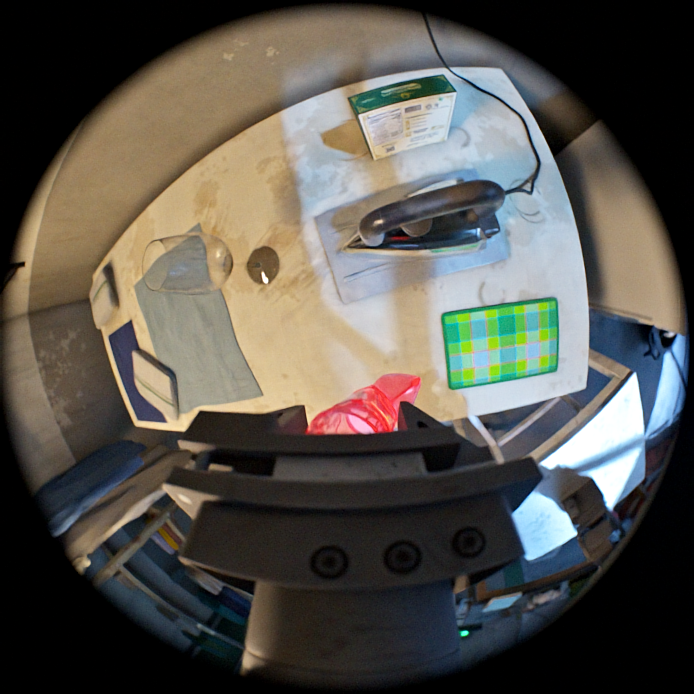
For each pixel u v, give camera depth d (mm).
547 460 332
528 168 248
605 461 288
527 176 253
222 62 160
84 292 740
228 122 321
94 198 303
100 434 811
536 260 291
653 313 249
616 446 274
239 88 236
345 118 300
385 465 59
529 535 384
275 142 341
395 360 397
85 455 684
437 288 349
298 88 281
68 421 642
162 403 583
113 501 600
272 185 367
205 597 833
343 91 281
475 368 361
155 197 462
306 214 368
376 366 408
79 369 763
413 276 341
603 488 298
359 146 313
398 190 310
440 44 164
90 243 455
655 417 735
